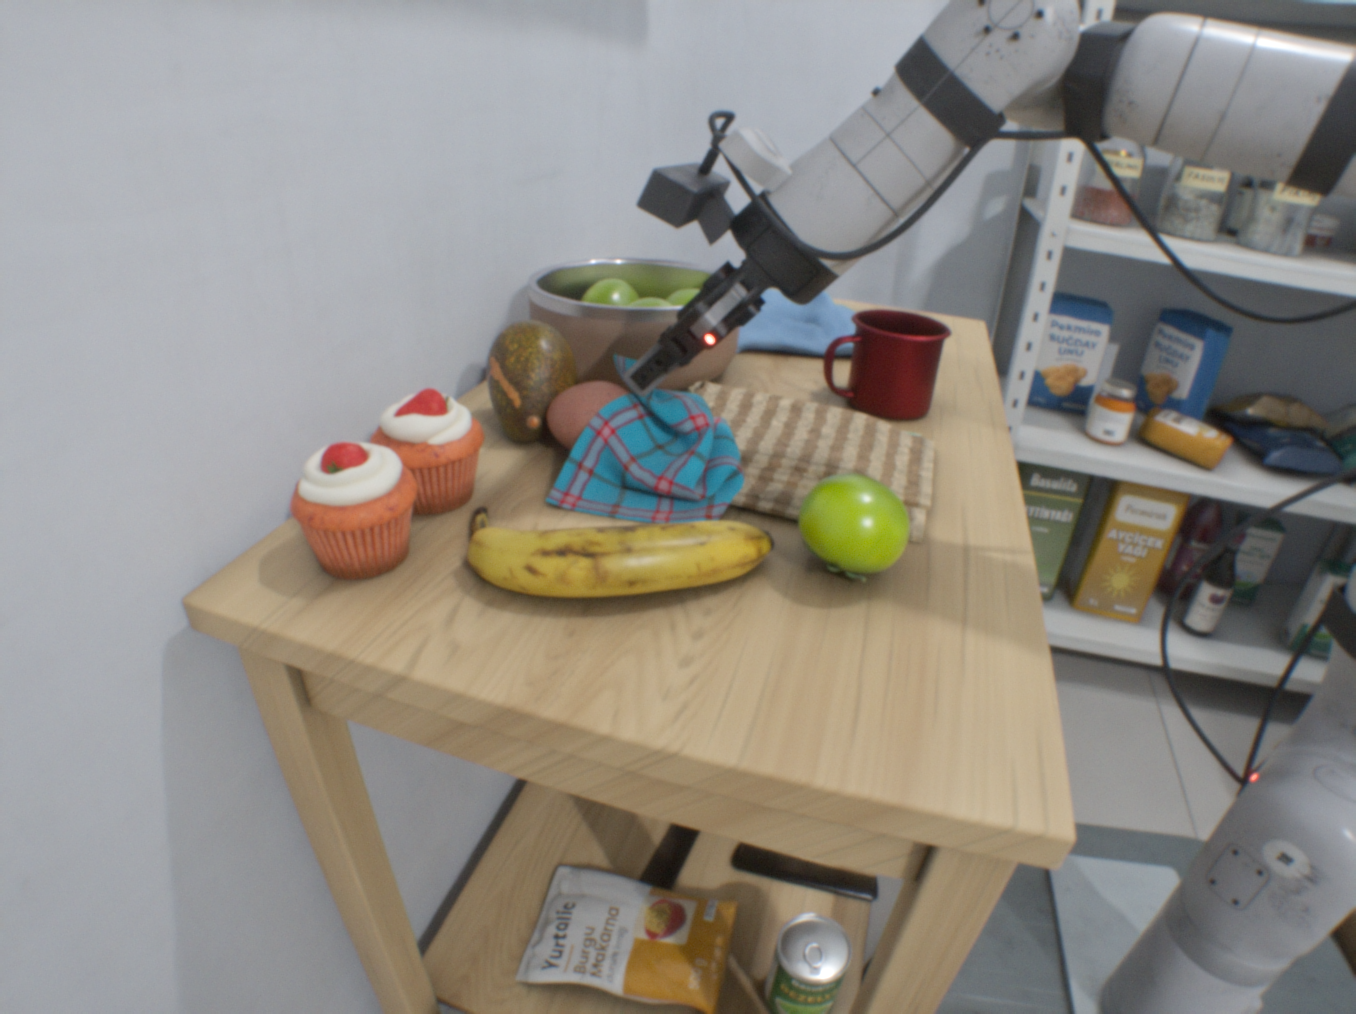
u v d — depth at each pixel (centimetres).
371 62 49.1
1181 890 55.3
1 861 33.3
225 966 50.2
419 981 67.6
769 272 46.4
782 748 34.2
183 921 45.7
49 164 30.2
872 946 99.2
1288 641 137.9
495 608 42.1
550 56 73.2
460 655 38.6
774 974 69.7
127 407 37.0
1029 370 120.9
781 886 86.4
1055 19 35.7
